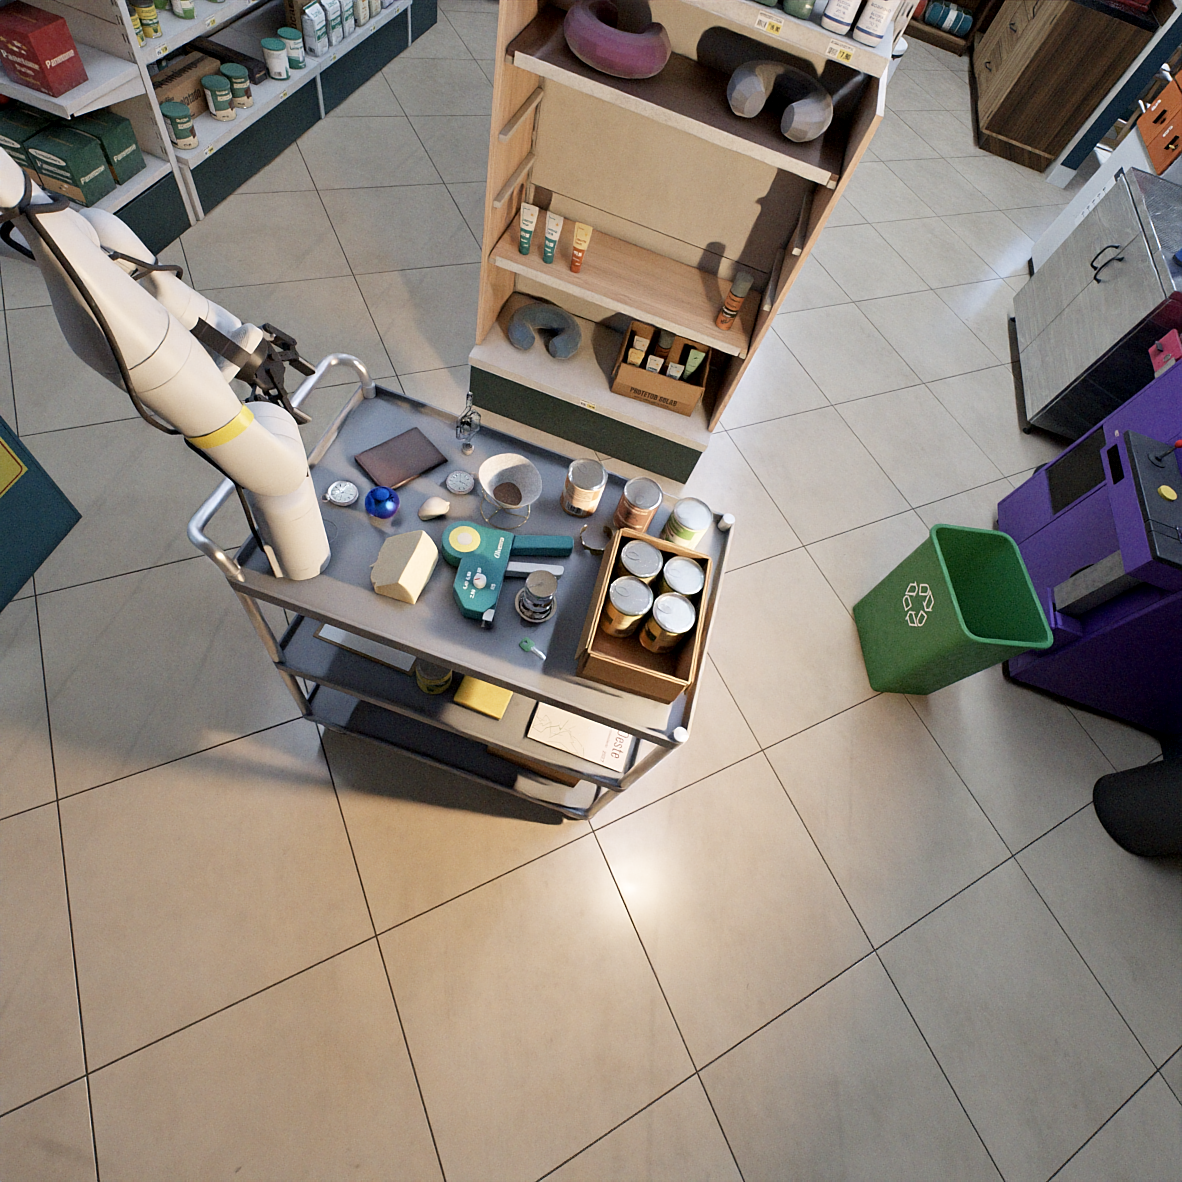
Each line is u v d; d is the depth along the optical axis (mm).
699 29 1672
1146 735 2358
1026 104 4441
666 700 1086
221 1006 1450
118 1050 1379
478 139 3428
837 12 1399
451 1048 1496
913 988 1765
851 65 1450
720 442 2664
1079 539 2215
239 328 869
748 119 1610
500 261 2003
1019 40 4517
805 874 1859
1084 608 2037
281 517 922
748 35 1654
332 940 1552
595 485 1192
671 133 1884
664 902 1745
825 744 2077
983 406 3159
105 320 576
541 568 1151
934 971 1798
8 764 1596
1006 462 2980
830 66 1657
